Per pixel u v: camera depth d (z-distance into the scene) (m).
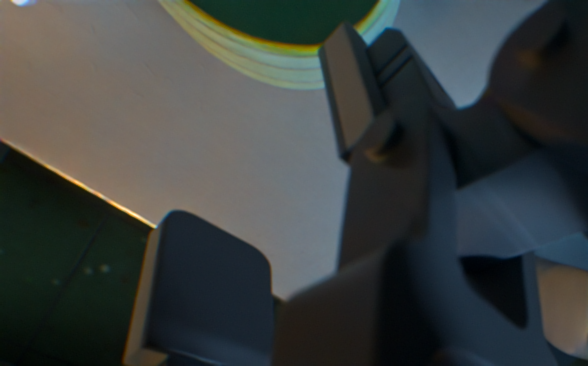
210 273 0.085
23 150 0.222
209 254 0.087
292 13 0.231
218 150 0.250
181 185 0.249
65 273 0.754
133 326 0.072
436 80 0.072
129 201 0.244
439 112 0.052
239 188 0.259
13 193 0.697
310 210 0.277
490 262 0.057
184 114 0.239
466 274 0.060
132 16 0.219
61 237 0.736
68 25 0.213
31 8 0.206
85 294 0.774
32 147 0.223
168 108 0.236
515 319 0.053
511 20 0.280
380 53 0.066
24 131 0.220
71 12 0.211
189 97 0.237
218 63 0.237
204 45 0.212
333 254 0.291
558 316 0.462
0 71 0.210
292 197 0.271
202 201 0.255
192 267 0.082
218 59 0.236
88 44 0.217
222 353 0.077
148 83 0.230
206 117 0.243
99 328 0.798
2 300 0.738
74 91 0.221
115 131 0.232
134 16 0.219
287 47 0.185
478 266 0.058
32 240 0.724
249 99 0.246
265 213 0.269
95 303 0.783
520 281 0.055
